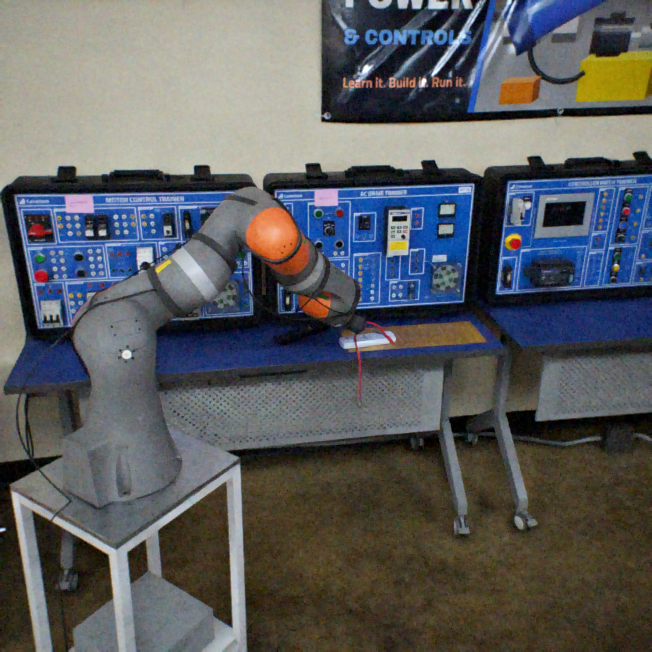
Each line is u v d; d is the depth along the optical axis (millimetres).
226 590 2396
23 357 2249
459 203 2451
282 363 2229
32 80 2382
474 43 2602
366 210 2396
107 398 1596
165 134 2517
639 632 2288
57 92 2407
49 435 2870
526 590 2421
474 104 2677
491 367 3153
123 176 2291
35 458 2896
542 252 2647
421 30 2550
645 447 3214
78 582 2435
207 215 2251
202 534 2639
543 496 2874
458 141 2729
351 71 2541
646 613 2357
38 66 2370
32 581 1832
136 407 1632
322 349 2324
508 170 2555
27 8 2306
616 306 2700
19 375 2143
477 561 2535
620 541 2654
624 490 2928
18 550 2576
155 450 1703
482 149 2760
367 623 2279
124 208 2243
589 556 2577
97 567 2495
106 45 2382
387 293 2529
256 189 1715
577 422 3353
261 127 2569
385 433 2558
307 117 2586
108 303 1592
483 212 2654
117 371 1559
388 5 2498
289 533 2646
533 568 2513
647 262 2749
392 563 2515
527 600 2383
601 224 2650
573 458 3119
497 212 2532
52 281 2288
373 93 2585
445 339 2408
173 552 2556
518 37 2617
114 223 2255
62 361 2226
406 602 2359
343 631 2250
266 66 2495
